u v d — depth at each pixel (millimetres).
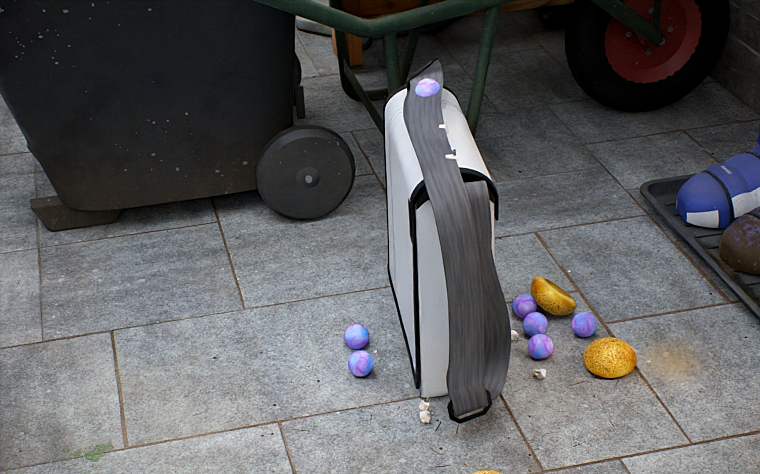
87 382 1929
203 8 2148
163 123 2234
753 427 1777
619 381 1880
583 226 2279
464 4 2272
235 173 2319
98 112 2188
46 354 1997
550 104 2739
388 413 1835
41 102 2160
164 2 2126
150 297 2129
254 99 2257
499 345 1817
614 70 2607
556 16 3109
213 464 1753
